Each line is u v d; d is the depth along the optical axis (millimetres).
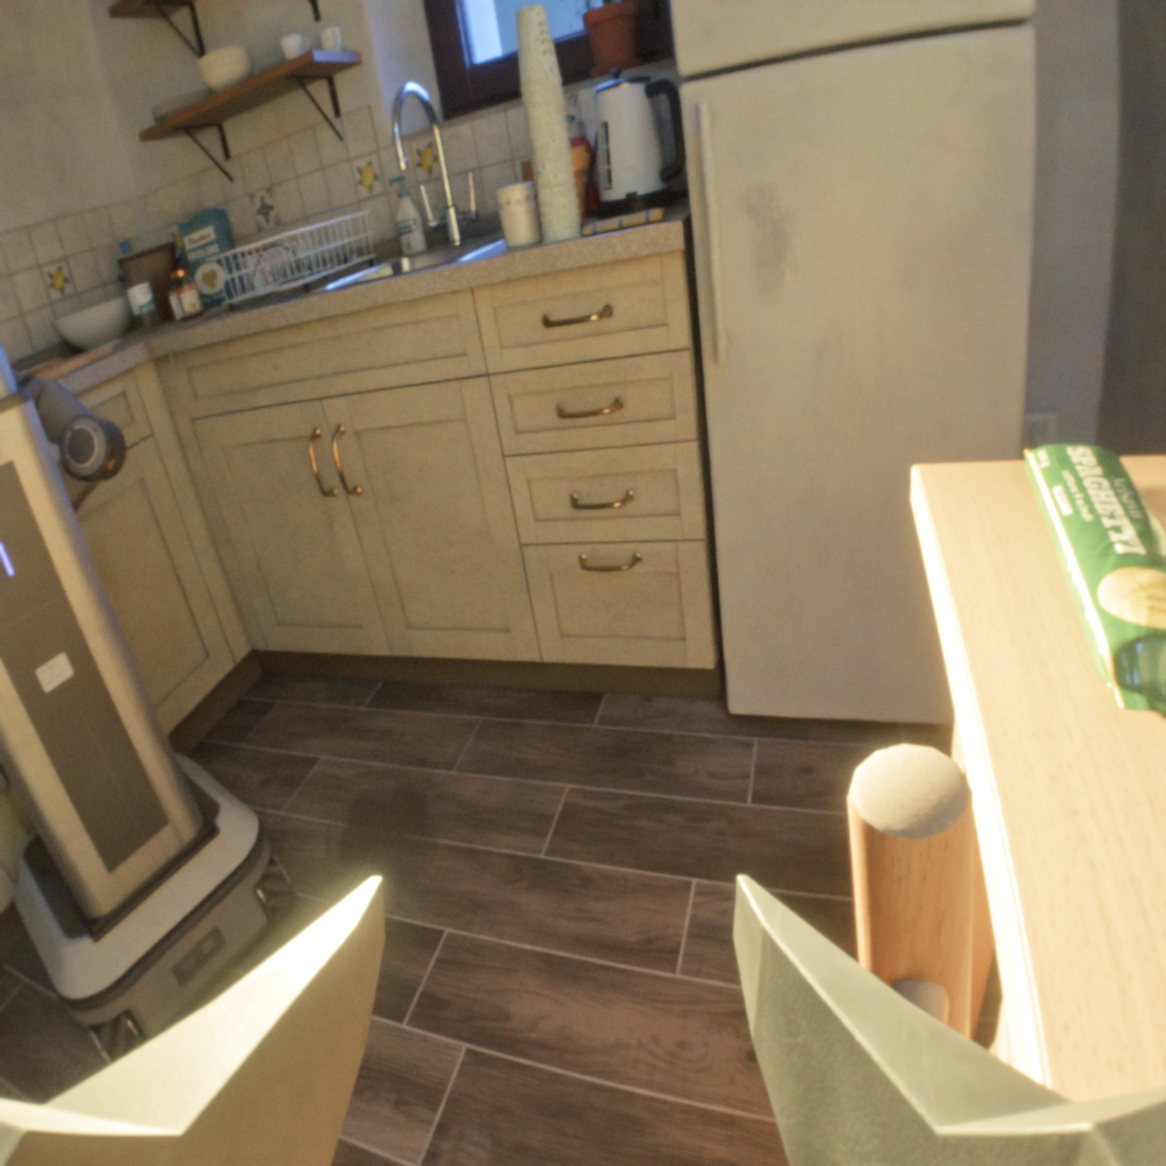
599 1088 997
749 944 109
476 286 1352
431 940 1264
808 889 1194
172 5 1819
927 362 1114
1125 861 263
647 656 1573
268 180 2026
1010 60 906
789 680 1442
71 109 1965
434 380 1466
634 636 1572
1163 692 309
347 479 1651
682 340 1264
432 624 1761
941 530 500
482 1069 1052
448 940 1258
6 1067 1149
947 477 563
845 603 1333
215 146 2045
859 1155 75
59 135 1934
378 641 1838
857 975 88
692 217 1149
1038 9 1289
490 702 1812
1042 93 1351
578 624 1610
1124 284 1375
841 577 1315
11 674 921
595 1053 1041
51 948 1083
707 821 1361
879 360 1139
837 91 1002
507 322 1369
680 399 1309
